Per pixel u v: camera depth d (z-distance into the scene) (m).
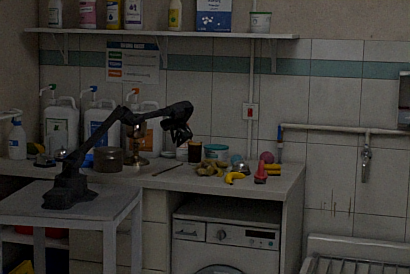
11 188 3.407
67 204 2.462
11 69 3.393
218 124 3.408
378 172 3.213
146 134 3.220
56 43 3.485
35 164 3.114
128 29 3.294
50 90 3.652
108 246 2.376
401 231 3.222
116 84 3.537
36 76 3.637
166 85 3.460
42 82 3.659
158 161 3.304
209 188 2.821
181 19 3.238
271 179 2.966
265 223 2.872
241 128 3.377
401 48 3.104
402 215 3.209
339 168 3.264
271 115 3.323
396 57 3.116
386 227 3.239
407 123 3.046
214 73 3.376
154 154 3.372
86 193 2.620
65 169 2.606
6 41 3.333
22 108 3.519
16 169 3.076
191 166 3.203
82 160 2.580
